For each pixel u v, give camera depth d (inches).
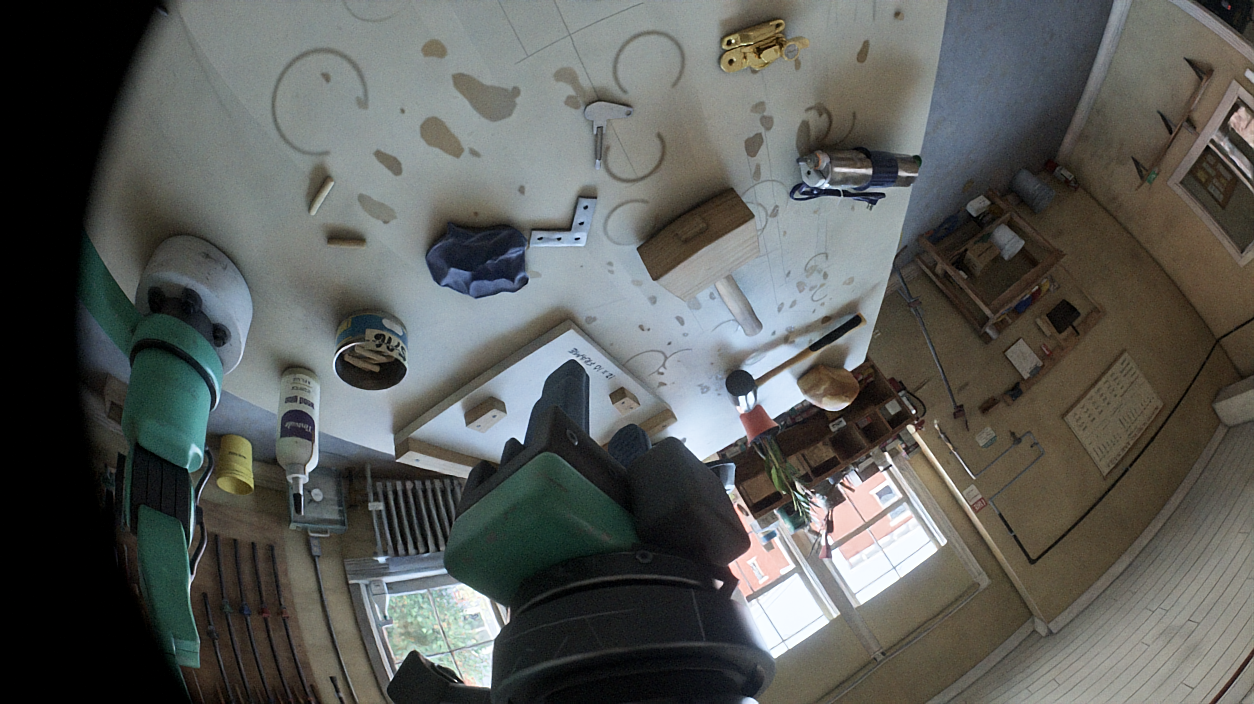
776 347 34.99
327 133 6.00
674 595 2.21
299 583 30.79
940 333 117.31
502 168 10.87
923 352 116.47
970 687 74.15
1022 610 86.37
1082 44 72.40
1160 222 93.99
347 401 12.70
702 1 9.87
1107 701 35.36
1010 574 89.22
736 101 13.81
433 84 7.42
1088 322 104.34
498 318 15.64
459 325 14.51
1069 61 76.77
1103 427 91.88
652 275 16.25
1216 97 49.14
